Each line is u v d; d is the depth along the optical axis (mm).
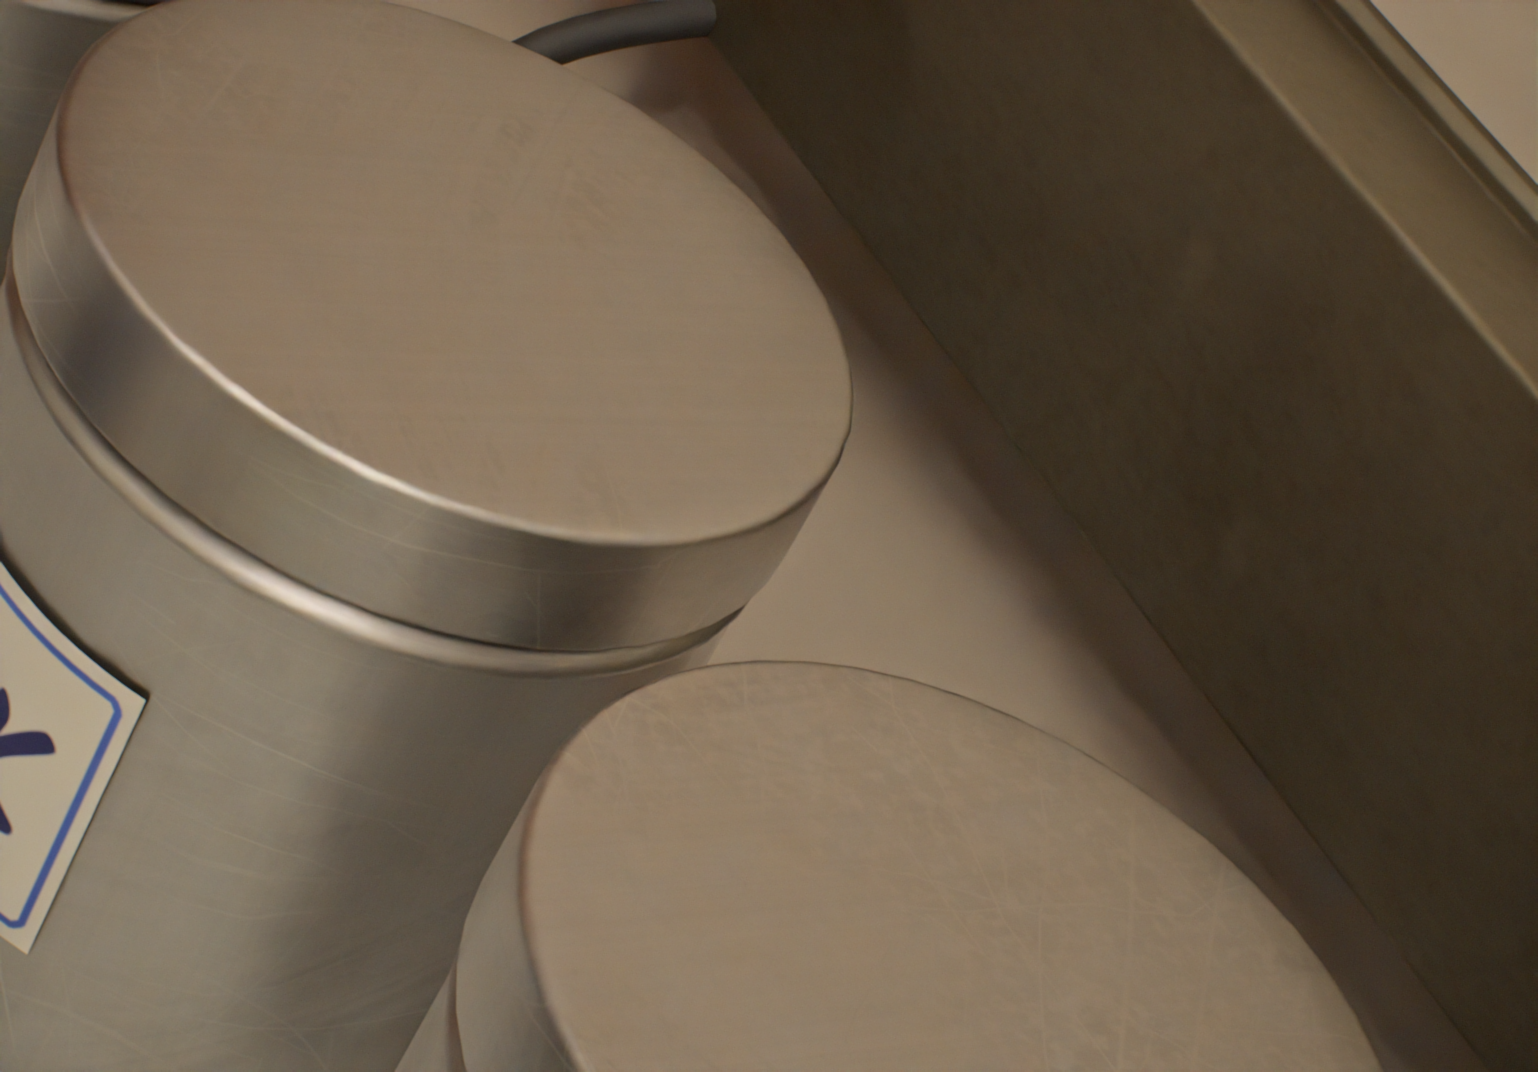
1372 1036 494
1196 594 480
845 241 567
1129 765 526
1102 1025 381
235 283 412
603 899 364
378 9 466
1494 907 445
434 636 413
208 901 434
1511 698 442
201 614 414
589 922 361
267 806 426
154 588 415
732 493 422
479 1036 362
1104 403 491
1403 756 455
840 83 528
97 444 414
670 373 434
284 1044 450
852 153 526
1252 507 472
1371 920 493
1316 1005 398
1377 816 458
